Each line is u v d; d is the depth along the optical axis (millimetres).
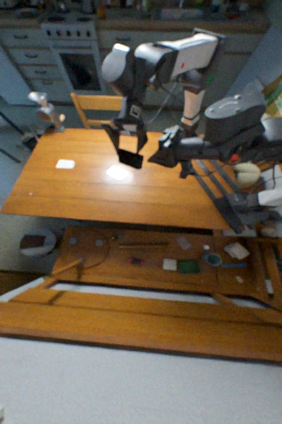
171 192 666
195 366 337
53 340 384
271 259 636
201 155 275
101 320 428
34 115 2023
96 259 789
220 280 758
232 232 837
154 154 330
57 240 909
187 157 284
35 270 1185
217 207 606
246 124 188
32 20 1223
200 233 1089
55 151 777
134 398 261
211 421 236
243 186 961
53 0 1367
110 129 337
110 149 781
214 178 678
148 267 787
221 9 1216
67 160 749
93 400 253
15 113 2044
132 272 777
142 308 522
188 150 267
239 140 204
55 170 724
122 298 585
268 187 1003
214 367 338
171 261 784
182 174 360
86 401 251
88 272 778
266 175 1031
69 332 373
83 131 842
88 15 1325
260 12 1255
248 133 194
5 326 378
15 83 1756
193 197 655
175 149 280
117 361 335
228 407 258
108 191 670
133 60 245
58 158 757
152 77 283
